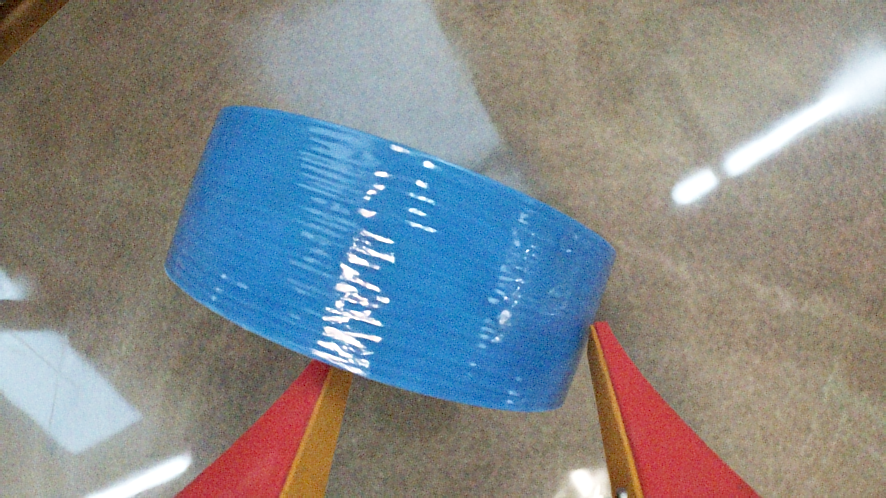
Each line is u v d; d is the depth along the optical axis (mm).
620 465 100
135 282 268
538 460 226
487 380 114
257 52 269
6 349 284
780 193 219
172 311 263
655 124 231
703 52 230
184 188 268
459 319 109
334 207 105
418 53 253
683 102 230
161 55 281
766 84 224
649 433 99
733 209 222
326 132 107
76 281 277
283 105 262
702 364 218
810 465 204
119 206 275
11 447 278
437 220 106
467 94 247
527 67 243
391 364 105
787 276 215
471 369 111
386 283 105
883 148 210
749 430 211
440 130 247
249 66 269
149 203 271
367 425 240
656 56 234
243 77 268
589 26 240
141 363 263
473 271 109
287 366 249
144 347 264
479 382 113
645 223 228
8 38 1281
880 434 198
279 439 105
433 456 234
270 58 267
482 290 110
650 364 222
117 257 272
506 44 246
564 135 238
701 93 229
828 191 214
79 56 295
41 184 290
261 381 250
